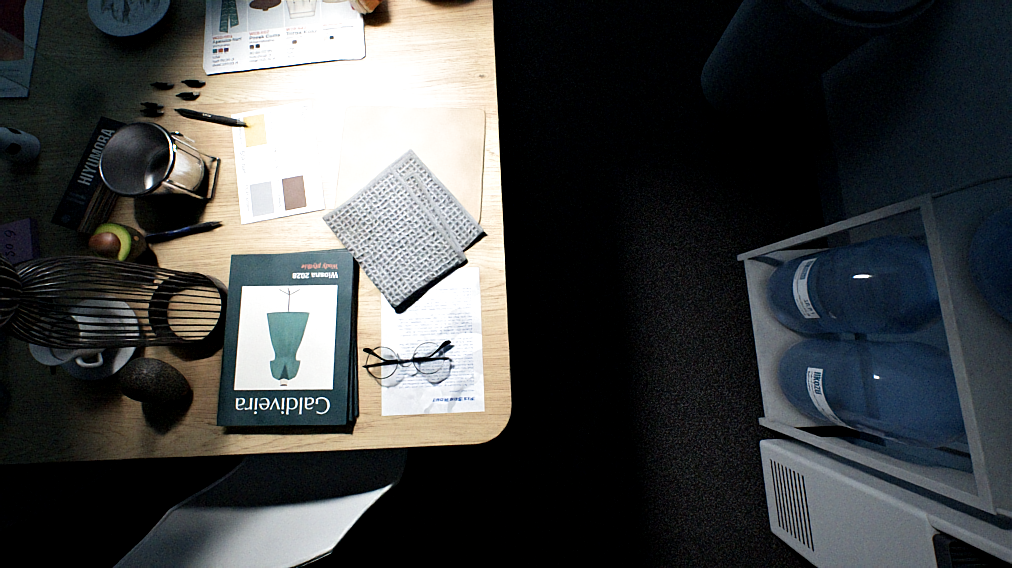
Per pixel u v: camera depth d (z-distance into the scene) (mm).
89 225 593
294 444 563
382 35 650
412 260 585
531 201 1372
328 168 620
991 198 710
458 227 594
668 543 1211
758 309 1244
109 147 566
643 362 1288
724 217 1349
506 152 1399
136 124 563
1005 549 616
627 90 1422
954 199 711
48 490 752
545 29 1463
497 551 1219
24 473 805
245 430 567
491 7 652
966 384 669
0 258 336
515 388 1286
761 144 1382
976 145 902
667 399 1270
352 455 788
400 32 650
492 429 559
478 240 598
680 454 1246
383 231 592
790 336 1230
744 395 1266
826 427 1247
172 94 644
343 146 622
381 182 602
